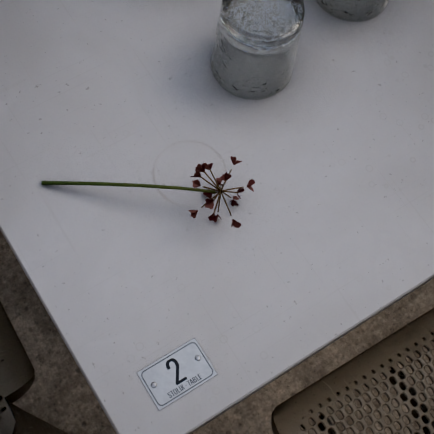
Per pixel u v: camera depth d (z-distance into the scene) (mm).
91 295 667
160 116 740
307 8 802
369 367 962
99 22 777
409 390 957
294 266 690
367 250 701
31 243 681
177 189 679
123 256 682
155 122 737
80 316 659
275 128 744
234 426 1358
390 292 687
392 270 695
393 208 720
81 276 673
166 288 674
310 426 923
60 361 1381
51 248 681
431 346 973
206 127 739
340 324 672
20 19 772
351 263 695
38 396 1354
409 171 736
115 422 627
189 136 734
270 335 664
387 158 740
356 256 698
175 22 784
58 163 713
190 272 681
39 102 737
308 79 768
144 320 661
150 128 734
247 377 649
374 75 776
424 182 733
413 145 748
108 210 698
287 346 661
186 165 722
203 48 774
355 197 721
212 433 1351
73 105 738
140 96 747
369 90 769
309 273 689
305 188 721
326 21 798
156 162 721
